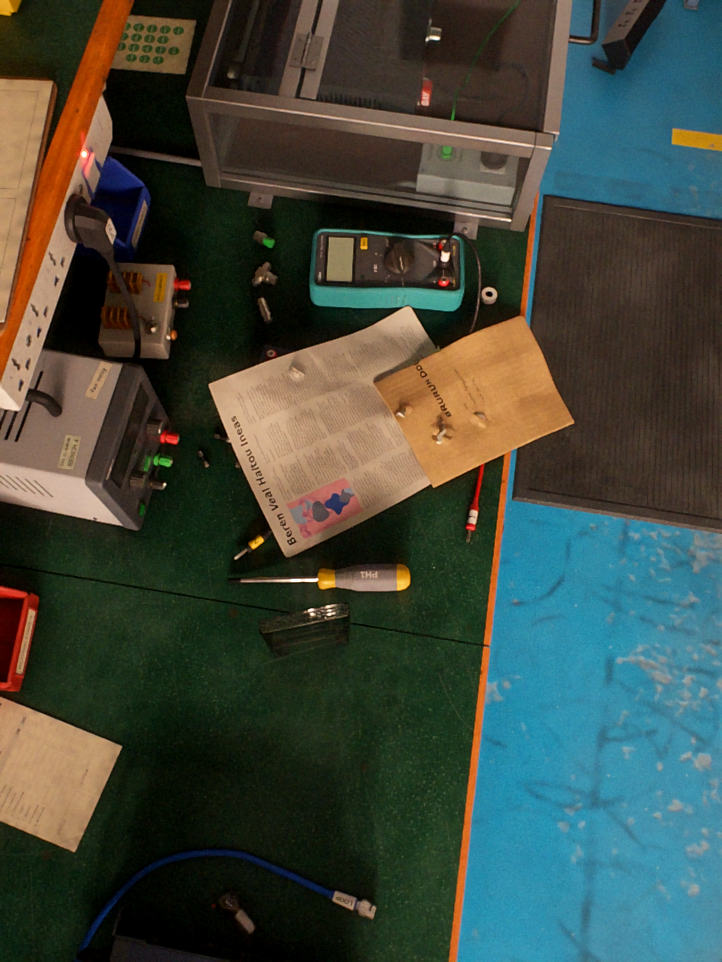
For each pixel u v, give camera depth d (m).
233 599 0.869
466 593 0.875
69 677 0.839
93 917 0.765
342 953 0.758
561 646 1.552
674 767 1.481
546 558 1.610
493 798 1.458
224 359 0.967
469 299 1.000
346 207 1.044
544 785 1.467
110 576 0.876
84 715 0.827
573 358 1.759
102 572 0.877
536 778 1.471
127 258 0.999
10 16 0.640
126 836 0.789
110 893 0.772
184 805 0.799
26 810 0.795
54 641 0.852
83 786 0.803
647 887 1.413
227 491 0.911
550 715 1.508
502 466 0.926
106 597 0.868
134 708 0.830
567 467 1.674
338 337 0.979
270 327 0.983
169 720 0.826
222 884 0.776
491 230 1.035
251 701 0.834
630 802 1.459
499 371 0.956
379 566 0.857
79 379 0.781
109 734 0.821
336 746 0.820
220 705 0.832
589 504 1.646
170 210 1.038
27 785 0.803
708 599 1.587
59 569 0.878
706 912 1.401
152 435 0.862
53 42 0.631
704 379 1.746
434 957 0.758
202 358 0.967
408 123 0.902
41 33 0.634
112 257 0.668
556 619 1.569
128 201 1.038
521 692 1.522
